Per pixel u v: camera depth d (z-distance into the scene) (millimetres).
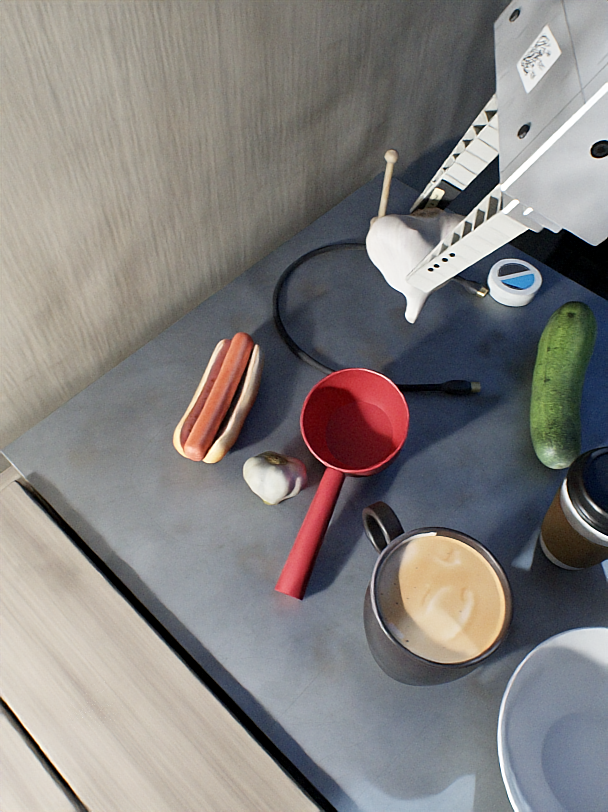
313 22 550
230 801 397
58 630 451
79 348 572
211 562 493
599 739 424
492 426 563
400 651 360
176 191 547
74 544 486
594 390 586
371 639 393
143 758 409
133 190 511
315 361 590
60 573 473
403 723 434
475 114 895
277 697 441
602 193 271
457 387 571
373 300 641
